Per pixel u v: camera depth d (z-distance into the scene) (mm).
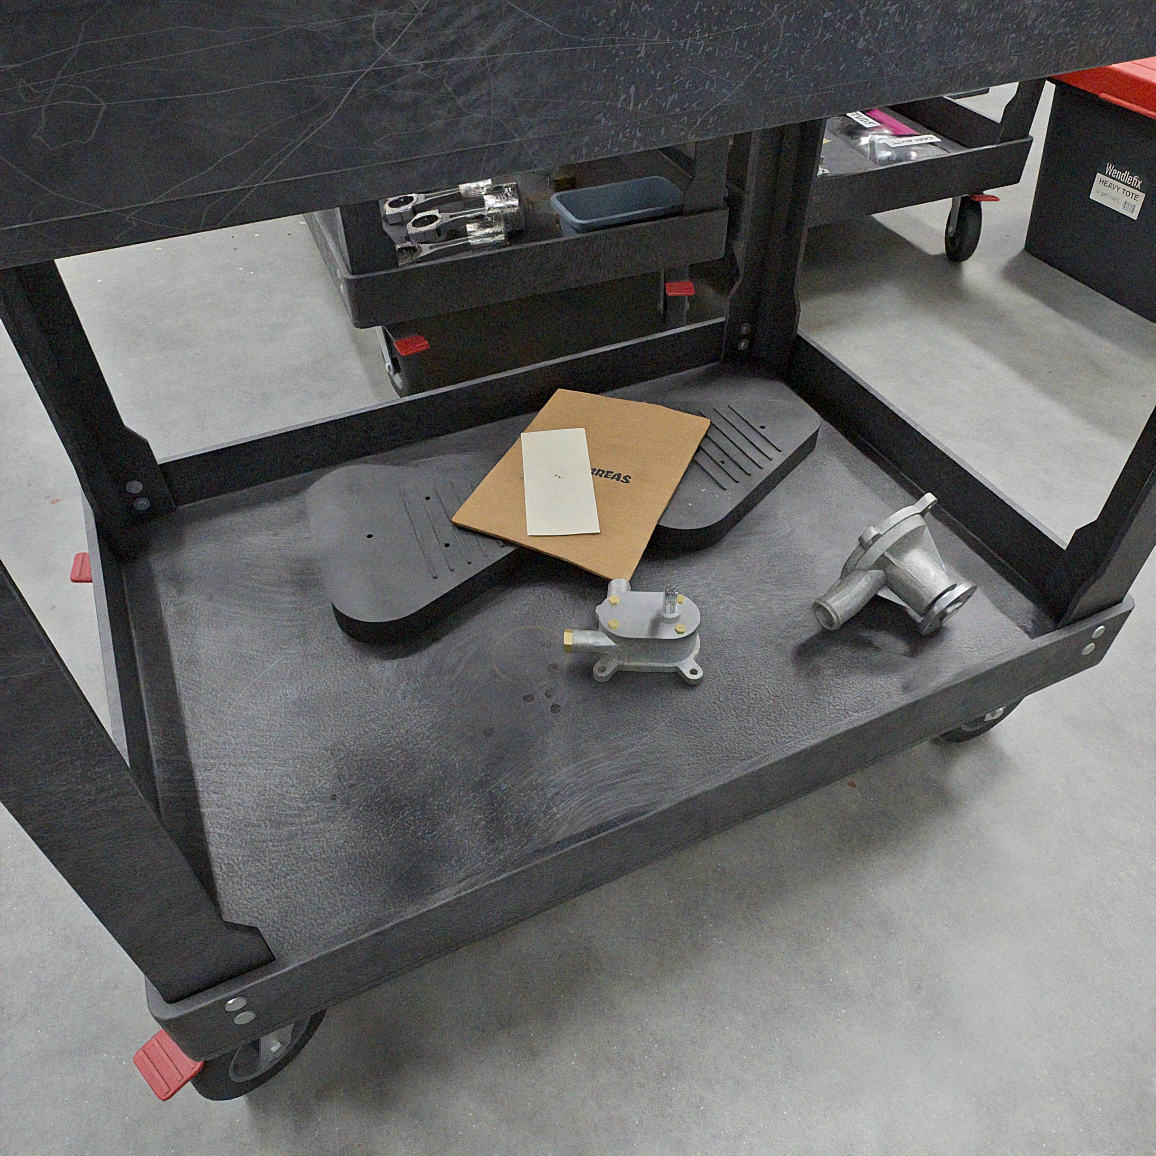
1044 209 1869
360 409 1130
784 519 1081
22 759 440
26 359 865
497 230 1473
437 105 317
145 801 495
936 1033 845
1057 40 413
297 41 287
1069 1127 791
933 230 2032
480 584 986
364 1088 814
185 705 892
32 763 444
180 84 281
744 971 886
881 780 1036
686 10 333
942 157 1699
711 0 334
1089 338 1707
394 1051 836
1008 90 2689
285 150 306
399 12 294
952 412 1541
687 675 904
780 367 1300
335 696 899
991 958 894
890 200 1715
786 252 1207
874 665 924
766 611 977
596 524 1016
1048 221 1871
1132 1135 786
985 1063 827
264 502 1107
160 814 804
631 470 1082
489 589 1002
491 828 797
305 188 316
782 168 1145
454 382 1611
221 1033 664
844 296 1823
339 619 948
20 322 876
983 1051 834
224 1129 792
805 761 793
